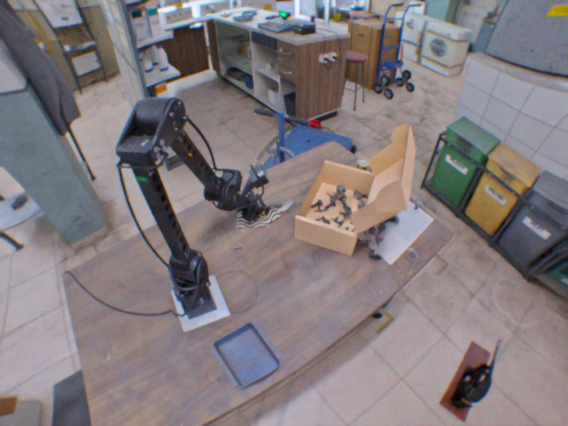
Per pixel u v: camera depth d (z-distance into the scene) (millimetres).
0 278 1746
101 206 2153
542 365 1328
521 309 1563
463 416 1167
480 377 1226
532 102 1523
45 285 1721
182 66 3595
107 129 3143
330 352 1513
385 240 975
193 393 643
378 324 1613
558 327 1468
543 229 1492
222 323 788
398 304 1693
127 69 2281
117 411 588
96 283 853
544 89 1444
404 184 697
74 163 1690
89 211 1846
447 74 4185
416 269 894
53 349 1420
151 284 865
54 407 1223
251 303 832
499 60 1691
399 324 1602
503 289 1682
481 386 1098
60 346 1435
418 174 2501
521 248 1690
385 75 3294
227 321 792
